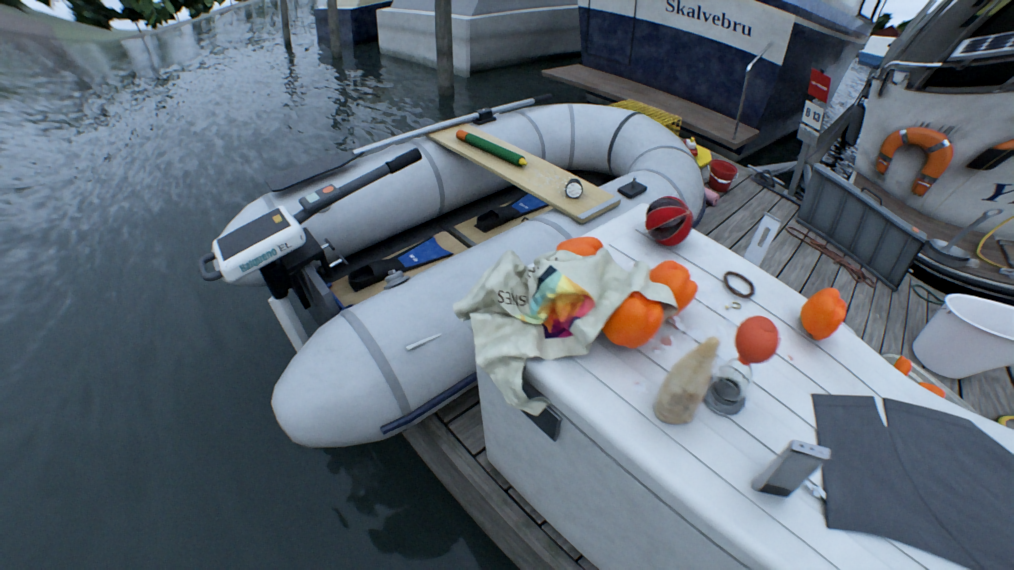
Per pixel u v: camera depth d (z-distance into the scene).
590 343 0.602
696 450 0.502
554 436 0.650
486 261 1.138
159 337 1.889
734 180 2.276
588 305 0.592
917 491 0.398
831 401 0.533
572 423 0.608
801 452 0.376
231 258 0.975
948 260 1.748
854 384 0.557
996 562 0.355
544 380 0.606
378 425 0.937
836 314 0.575
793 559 0.363
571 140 1.995
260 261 1.018
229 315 2.043
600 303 0.605
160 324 1.960
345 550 1.237
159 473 1.312
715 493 0.457
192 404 1.612
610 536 0.686
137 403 1.553
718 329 0.664
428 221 1.883
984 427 0.475
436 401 1.002
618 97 3.395
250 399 1.673
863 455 0.447
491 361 0.617
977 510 0.387
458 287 1.069
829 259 1.747
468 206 1.964
